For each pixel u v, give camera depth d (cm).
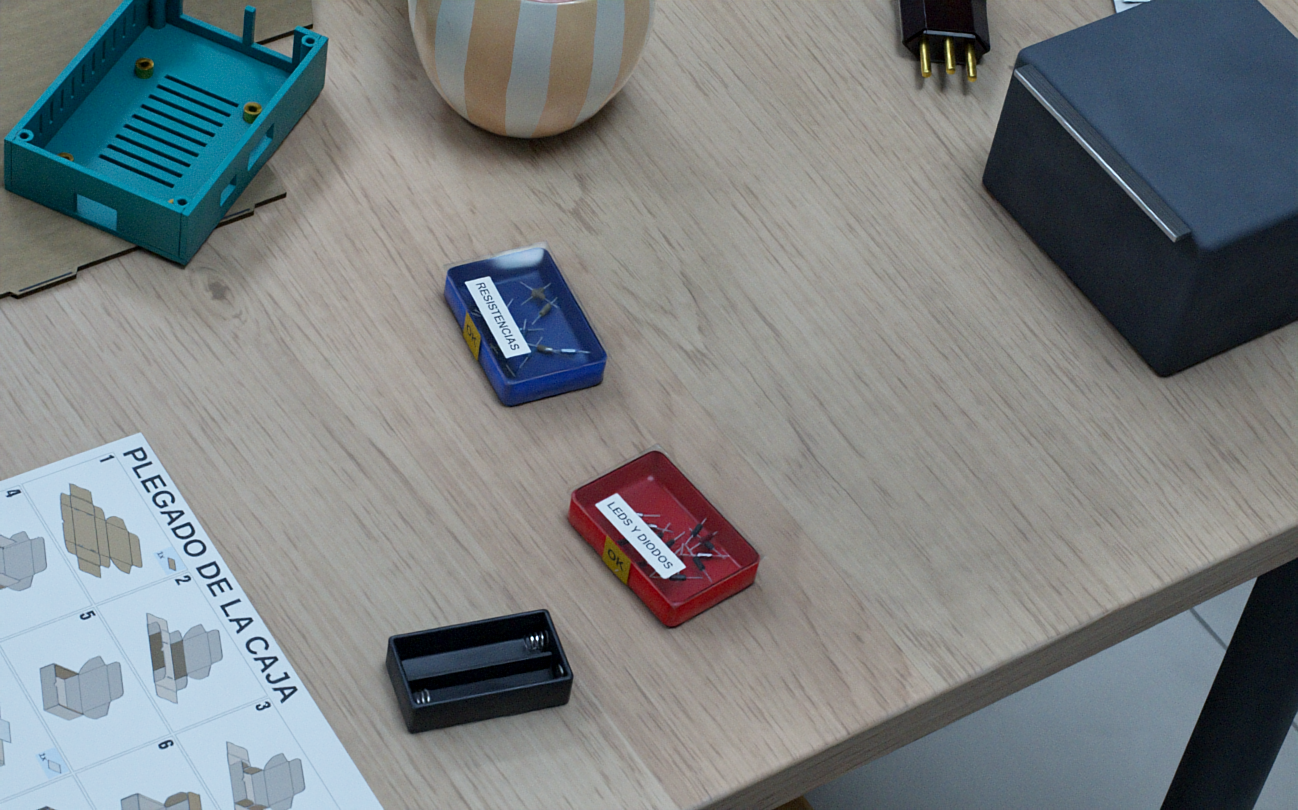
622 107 141.9
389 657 121.0
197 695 119.8
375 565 124.7
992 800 214.9
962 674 125.0
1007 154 139.2
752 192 139.7
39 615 121.2
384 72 141.4
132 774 117.3
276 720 119.6
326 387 129.9
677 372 132.7
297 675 121.0
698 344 133.8
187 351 130.1
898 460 131.3
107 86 137.9
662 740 121.3
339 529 125.5
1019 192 139.4
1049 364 135.6
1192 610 227.1
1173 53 137.2
